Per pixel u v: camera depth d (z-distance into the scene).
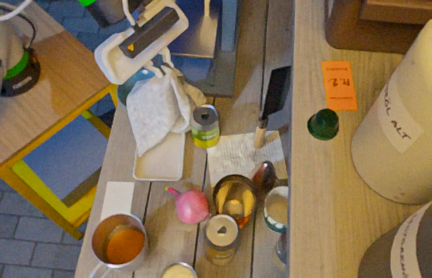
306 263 0.418
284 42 1.154
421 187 0.401
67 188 1.593
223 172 0.975
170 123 0.955
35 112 1.140
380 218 0.440
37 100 1.157
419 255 0.285
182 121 0.991
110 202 0.937
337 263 0.418
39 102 1.154
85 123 1.720
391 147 0.382
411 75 0.329
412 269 0.294
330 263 0.418
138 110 0.970
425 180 0.387
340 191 0.453
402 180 0.402
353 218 0.439
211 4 1.034
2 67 1.015
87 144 1.677
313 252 0.423
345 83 0.515
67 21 2.282
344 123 0.491
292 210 0.442
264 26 1.178
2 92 1.151
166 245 0.898
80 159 1.647
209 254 0.812
